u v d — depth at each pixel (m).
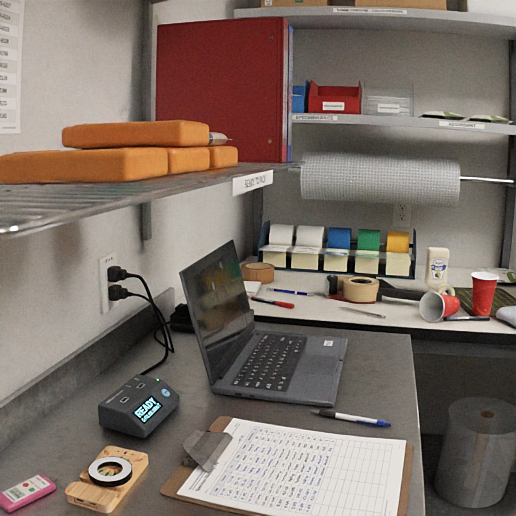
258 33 0.974
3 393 0.724
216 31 0.994
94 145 0.634
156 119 1.064
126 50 1.029
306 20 1.688
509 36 1.591
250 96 1.005
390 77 1.839
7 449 0.693
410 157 1.746
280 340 1.146
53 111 0.809
